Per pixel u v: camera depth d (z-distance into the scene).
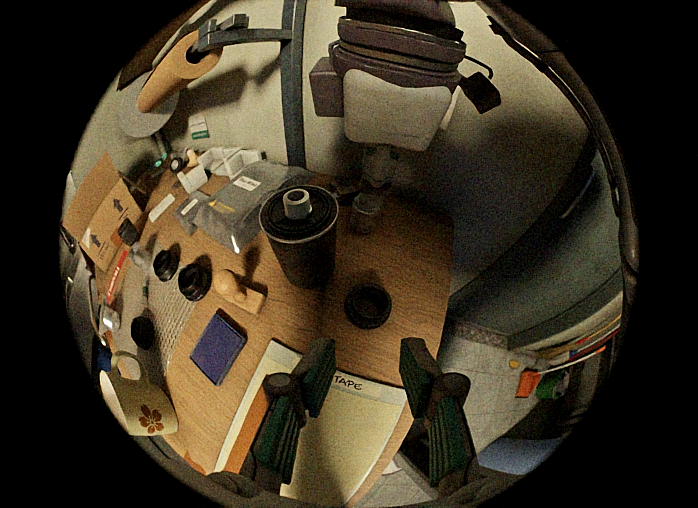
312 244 0.162
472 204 0.326
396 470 0.304
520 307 0.623
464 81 0.063
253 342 0.198
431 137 0.082
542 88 0.072
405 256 0.296
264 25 0.128
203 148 0.507
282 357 0.189
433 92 0.053
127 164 0.415
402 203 0.373
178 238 0.275
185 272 0.216
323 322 0.226
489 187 0.279
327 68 0.063
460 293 0.573
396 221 0.340
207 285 0.224
